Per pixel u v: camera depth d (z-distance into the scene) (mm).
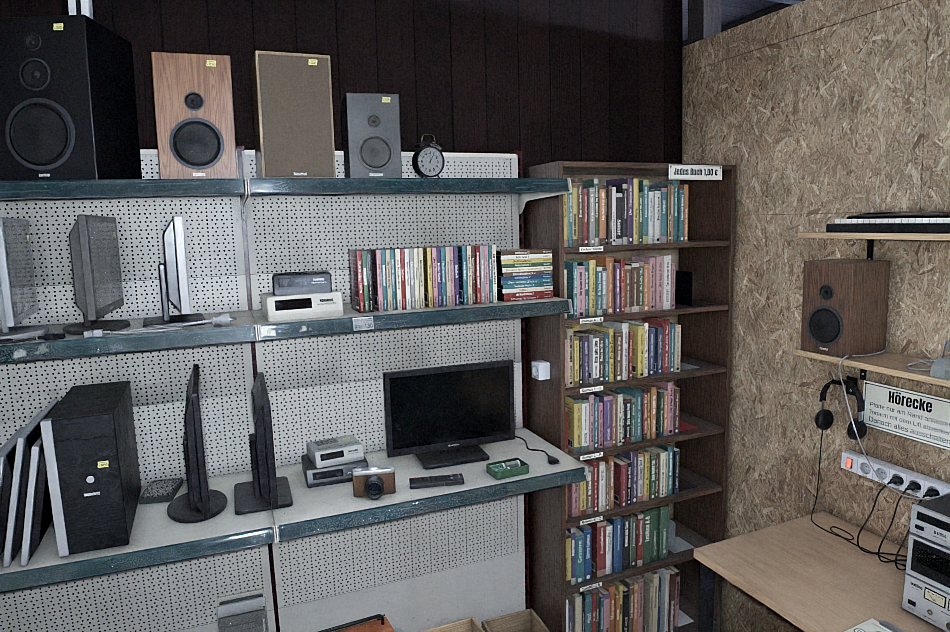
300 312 1844
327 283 1882
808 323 1992
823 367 2202
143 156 1914
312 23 2141
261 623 2038
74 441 1543
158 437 2022
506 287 2117
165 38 1976
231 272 2052
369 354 2261
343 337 2218
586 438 2405
